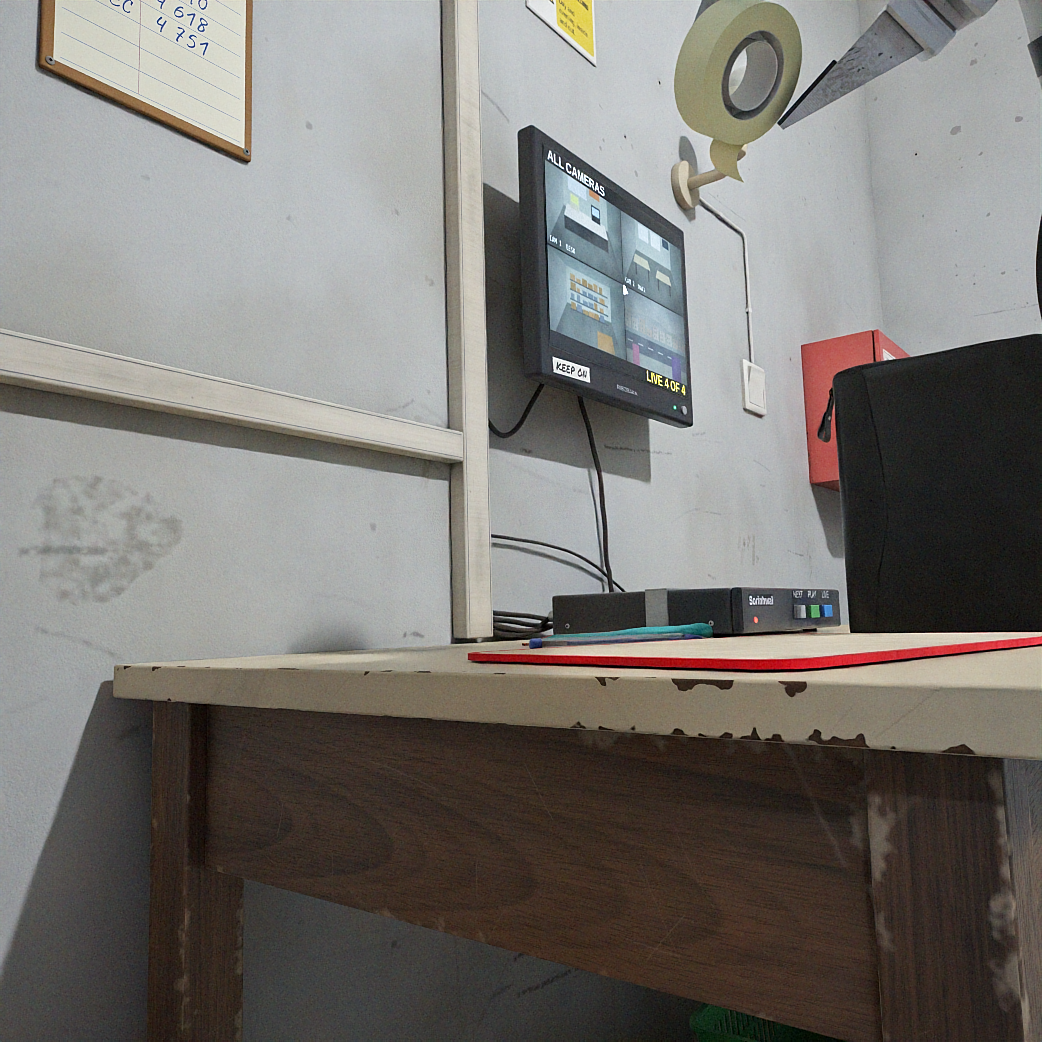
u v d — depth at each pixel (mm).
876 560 793
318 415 727
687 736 325
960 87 2176
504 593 932
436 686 402
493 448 939
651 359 1081
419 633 826
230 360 688
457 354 884
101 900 572
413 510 834
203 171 684
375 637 782
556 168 949
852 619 806
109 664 591
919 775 290
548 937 391
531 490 986
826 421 853
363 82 834
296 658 602
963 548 746
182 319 658
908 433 782
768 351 1600
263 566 695
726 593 788
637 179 1257
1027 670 312
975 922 276
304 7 783
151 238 644
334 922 718
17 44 580
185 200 669
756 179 1632
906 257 2227
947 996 280
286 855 506
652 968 358
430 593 842
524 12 1064
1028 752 255
